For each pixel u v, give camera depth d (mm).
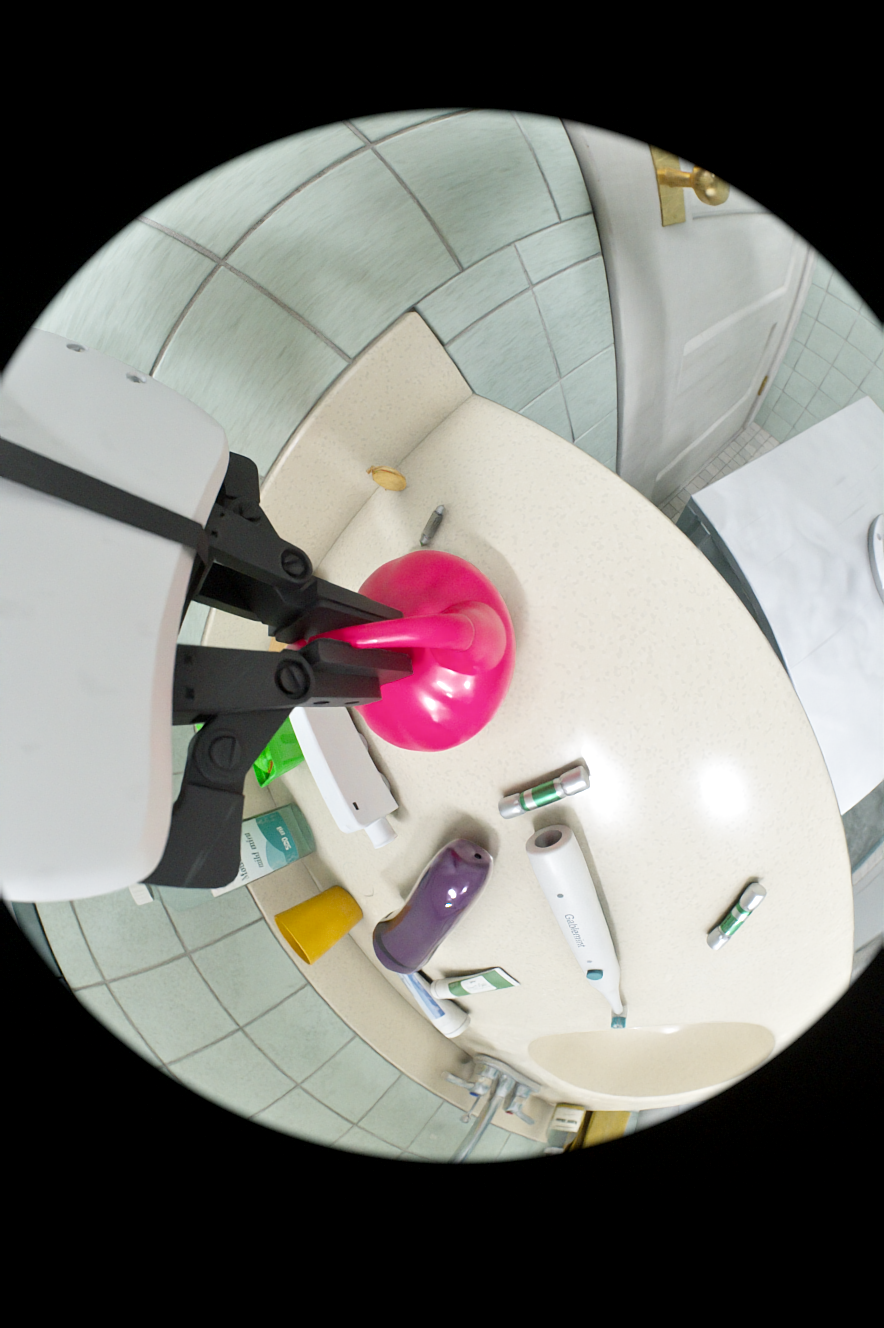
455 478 175
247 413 106
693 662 100
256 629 256
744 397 363
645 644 114
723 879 68
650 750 107
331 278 60
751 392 336
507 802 130
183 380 62
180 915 98
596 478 128
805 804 52
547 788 121
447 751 163
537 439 146
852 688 77
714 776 87
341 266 55
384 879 184
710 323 141
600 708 122
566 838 105
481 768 151
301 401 122
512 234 55
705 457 603
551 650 137
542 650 140
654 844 96
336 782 150
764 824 64
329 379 119
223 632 225
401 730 109
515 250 68
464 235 54
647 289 92
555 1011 87
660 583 111
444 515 176
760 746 76
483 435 166
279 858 192
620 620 121
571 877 94
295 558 62
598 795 117
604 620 125
